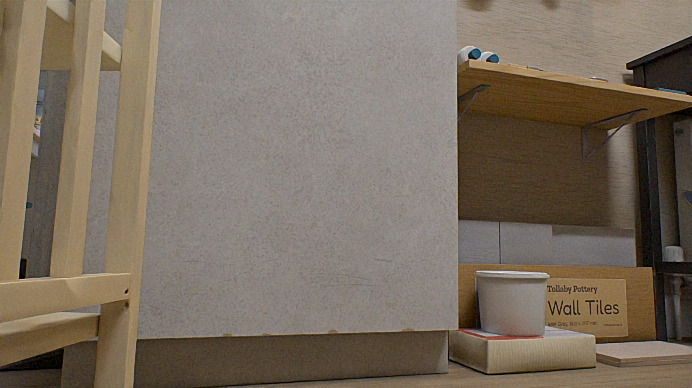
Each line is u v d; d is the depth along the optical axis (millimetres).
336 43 880
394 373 890
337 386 811
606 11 1502
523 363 930
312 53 864
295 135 837
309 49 863
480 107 1257
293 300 805
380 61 904
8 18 342
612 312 1219
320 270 825
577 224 1378
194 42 801
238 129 808
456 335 1022
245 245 791
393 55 914
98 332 491
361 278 846
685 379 915
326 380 848
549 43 1418
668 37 1574
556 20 1436
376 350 884
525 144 1352
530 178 1345
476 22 1346
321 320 816
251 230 796
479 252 1152
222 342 803
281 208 816
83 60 421
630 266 1304
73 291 397
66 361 731
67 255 400
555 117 1331
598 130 1440
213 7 817
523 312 960
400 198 886
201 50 803
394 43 917
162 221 755
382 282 857
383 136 889
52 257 400
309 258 821
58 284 377
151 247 746
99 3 441
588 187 1405
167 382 771
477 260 1148
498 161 1318
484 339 936
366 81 890
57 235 403
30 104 352
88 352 742
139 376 760
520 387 831
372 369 878
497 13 1372
